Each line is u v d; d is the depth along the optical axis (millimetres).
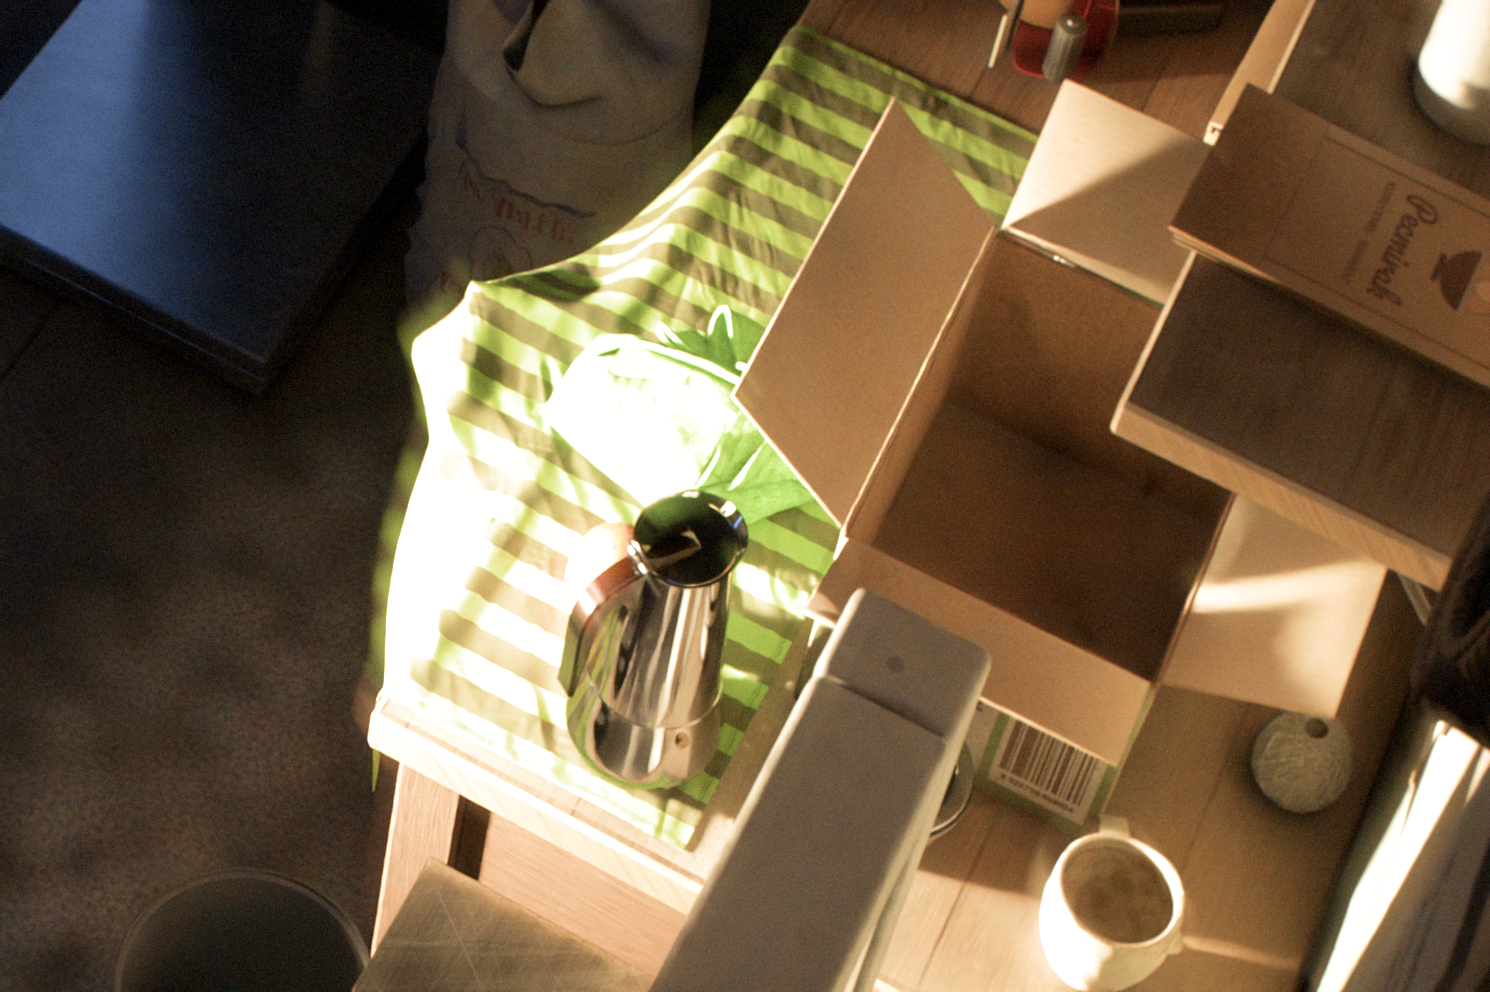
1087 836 2211
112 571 3456
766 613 2390
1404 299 1867
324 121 3745
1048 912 2199
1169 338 1844
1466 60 1927
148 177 3666
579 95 3273
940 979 2231
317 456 3575
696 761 2275
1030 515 2465
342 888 3268
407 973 2259
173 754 3335
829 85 2708
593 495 2434
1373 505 1791
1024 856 2296
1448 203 1915
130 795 3301
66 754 3321
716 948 1724
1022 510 2467
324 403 3618
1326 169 1920
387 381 3646
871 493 2258
